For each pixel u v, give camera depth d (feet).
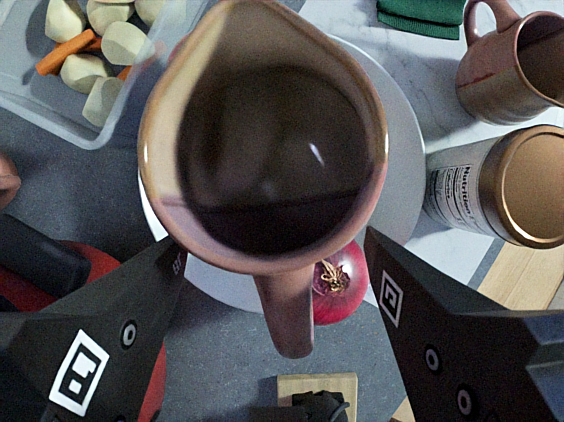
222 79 0.373
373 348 1.105
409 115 0.889
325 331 1.102
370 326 1.099
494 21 1.010
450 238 1.069
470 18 0.853
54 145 1.062
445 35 1.009
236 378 1.119
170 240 0.363
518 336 0.172
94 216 1.079
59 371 0.190
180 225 0.311
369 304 1.093
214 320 1.102
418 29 1.009
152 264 0.312
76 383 0.206
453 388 0.235
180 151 0.387
